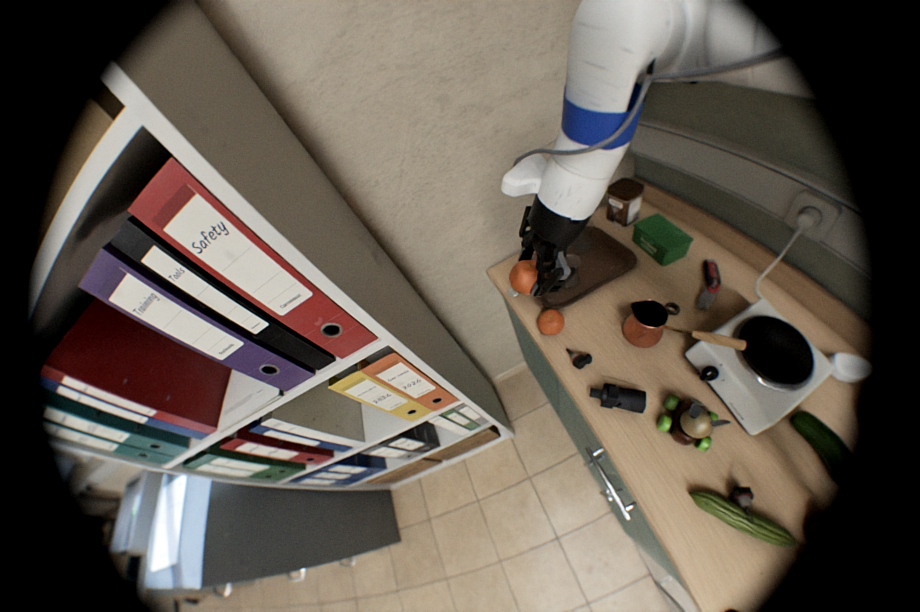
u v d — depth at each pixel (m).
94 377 0.242
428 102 0.424
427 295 0.790
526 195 0.647
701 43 0.105
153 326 0.226
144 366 0.327
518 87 0.446
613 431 0.416
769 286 0.409
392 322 0.399
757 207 0.373
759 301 0.365
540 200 0.270
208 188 0.162
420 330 0.547
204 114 0.161
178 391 0.370
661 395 0.412
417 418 0.661
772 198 0.333
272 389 0.401
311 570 1.169
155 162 0.193
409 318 0.512
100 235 0.203
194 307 0.237
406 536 1.150
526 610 0.794
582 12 0.118
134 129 0.113
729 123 0.359
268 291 0.261
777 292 0.395
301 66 0.316
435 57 0.370
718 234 0.502
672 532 0.290
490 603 0.854
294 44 0.289
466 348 1.089
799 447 0.256
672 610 0.546
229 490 0.599
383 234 0.595
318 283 0.265
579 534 0.905
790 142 0.270
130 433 0.328
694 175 0.482
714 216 0.512
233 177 0.176
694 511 0.292
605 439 0.414
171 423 0.356
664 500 0.321
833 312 0.291
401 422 0.680
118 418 0.317
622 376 0.463
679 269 0.530
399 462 0.970
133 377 0.301
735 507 0.250
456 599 0.903
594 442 0.590
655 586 0.675
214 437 0.412
